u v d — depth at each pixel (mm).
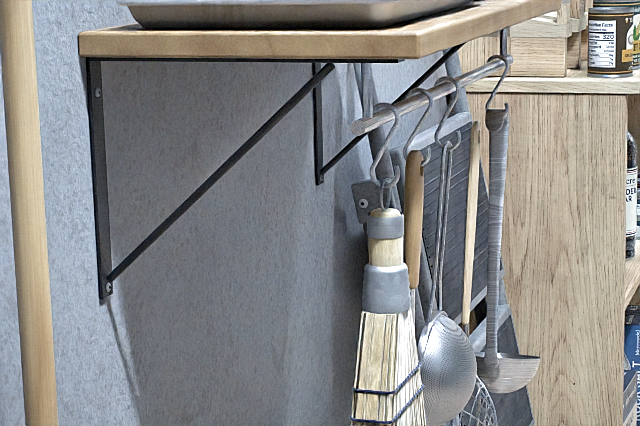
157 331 1319
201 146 1394
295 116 1633
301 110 1651
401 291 1192
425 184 1863
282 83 1591
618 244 2204
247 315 1522
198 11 1137
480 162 2139
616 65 2189
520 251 2257
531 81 2197
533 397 2295
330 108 1745
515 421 2089
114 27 1199
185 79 1354
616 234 2202
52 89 1125
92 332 1202
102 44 1150
